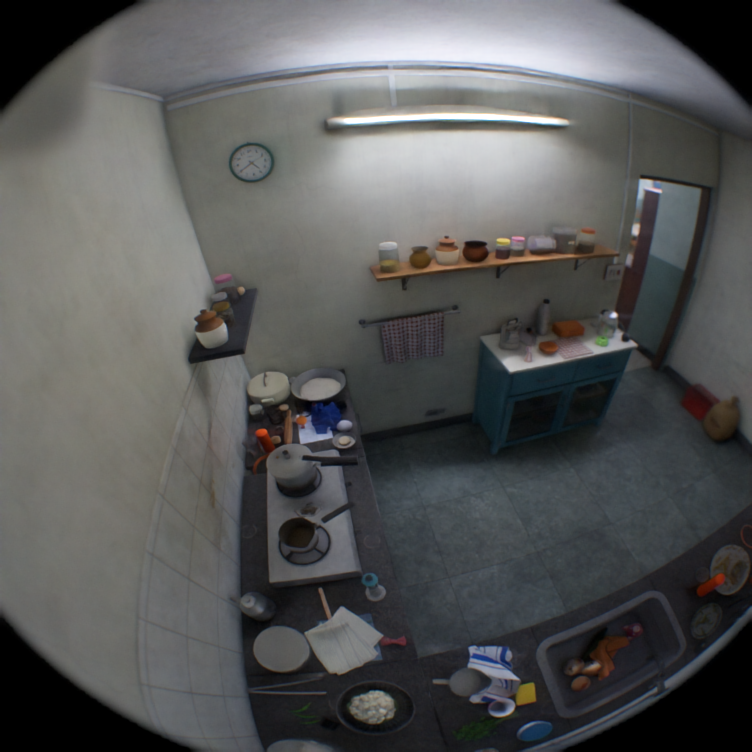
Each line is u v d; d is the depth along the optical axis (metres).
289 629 0.992
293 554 1.219
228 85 1.227
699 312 2.557
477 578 1.833
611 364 2.185
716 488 1.953
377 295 2.077
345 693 0.786
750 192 1.573
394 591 1.155
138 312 1.007
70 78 0.064
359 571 1.163
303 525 1.279
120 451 0.773
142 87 0.904
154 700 0.395
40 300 0.562
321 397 2.106
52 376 0.580
